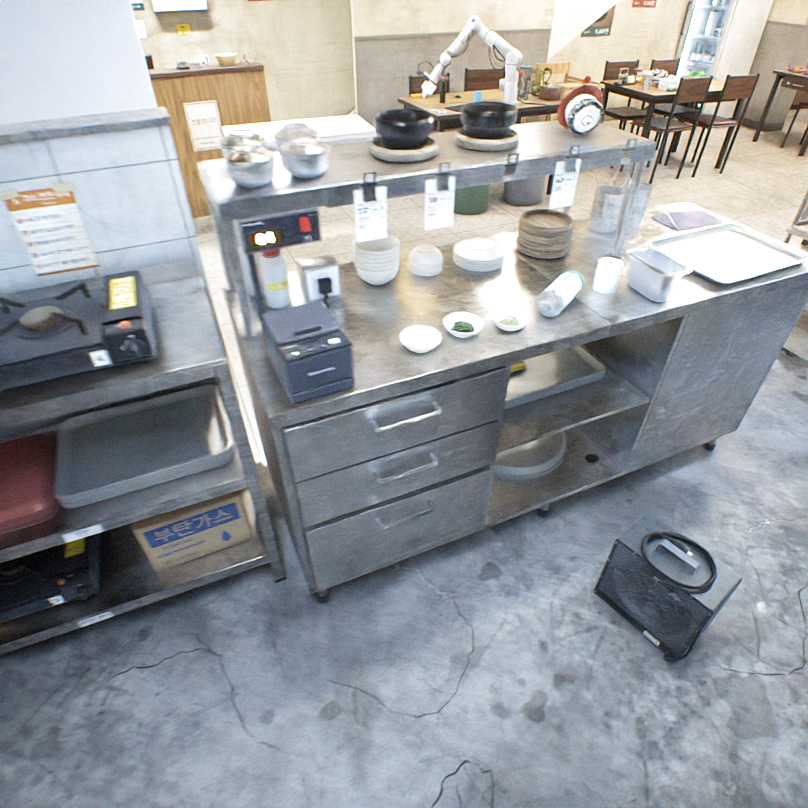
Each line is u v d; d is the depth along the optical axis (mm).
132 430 1486
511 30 4589
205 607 1681
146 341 1123
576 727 1416
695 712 1440
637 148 1413
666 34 6229
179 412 1545
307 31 4782
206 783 1316
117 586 1559
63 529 1280
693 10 6110
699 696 1472
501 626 1635
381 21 4155
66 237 1307
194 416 1531
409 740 1394
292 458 1196
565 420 1634
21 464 1373
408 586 1740
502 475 1905
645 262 1424
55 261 1329
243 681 1508
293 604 1691
